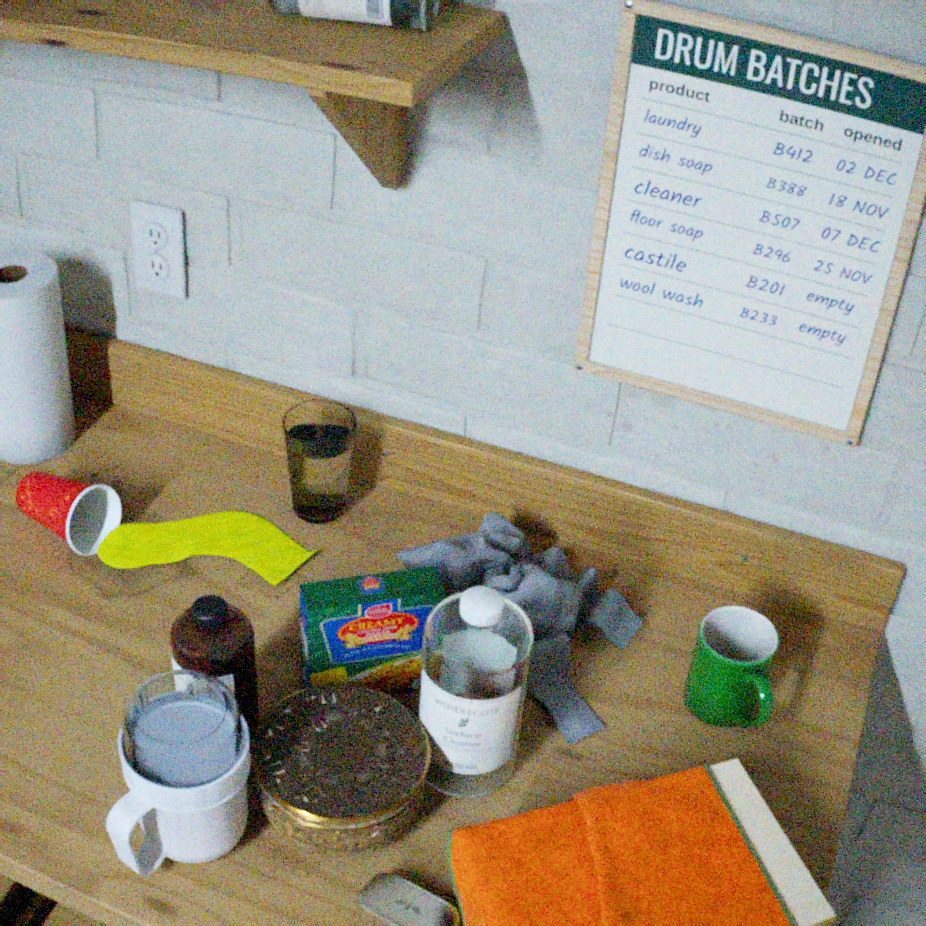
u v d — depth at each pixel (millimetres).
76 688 1232
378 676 1239
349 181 1325
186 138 1366
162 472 1508
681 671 1312
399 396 1463
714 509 1382
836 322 1201
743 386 1278
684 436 1350
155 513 1449
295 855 1101
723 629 1269
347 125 1121
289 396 1492
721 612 1253
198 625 1094
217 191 1396
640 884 991
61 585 1344
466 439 1449
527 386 1389
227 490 1491
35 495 1379
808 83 1081
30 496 1384
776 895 988
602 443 1395
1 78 1409
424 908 1038
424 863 1105
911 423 1242
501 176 1260
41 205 1494
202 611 1092
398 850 1114
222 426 1557
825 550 1340
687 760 1218
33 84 1397
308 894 1069
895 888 1621
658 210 1206
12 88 1411
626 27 1110
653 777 1199
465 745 1117
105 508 1406
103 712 1211
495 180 1265
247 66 1032
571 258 1283
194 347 1532
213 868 1082
